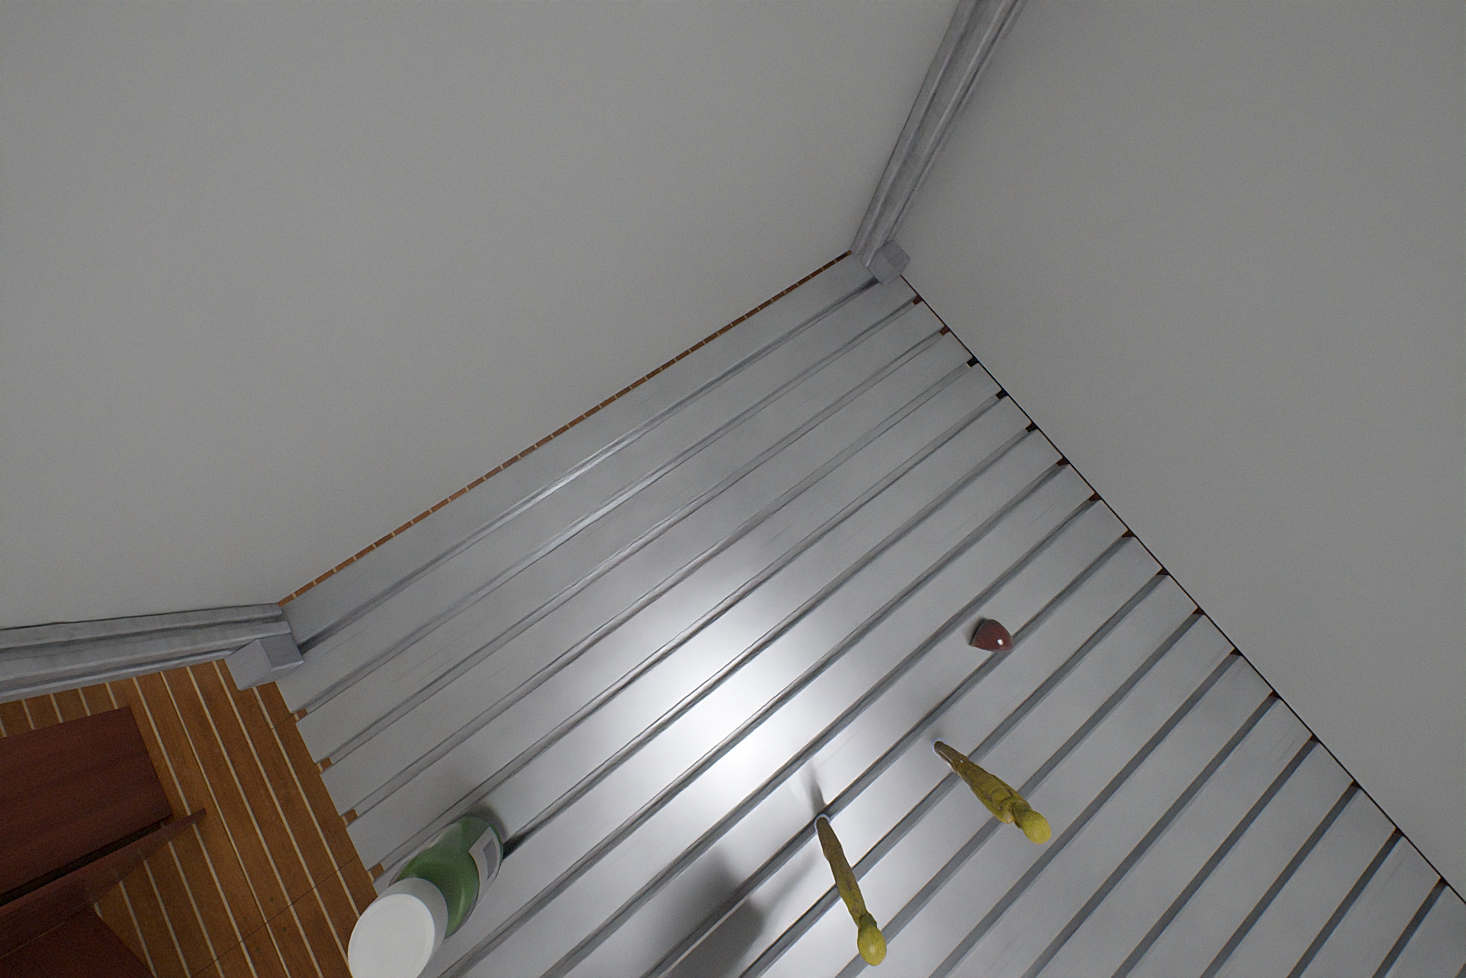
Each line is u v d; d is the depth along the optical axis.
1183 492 0.334
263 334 0.170
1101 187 0.266
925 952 0.310
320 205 0.147
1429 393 0.207
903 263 0.418
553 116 0.168
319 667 0.331
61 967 0.778
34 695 0.220
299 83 0.121
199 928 0.858
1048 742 0.347
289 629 0.333
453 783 0.318
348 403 0.222
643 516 0.372
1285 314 0.232
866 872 0.319
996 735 0.353
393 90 0.134
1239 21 0.191
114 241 0.124
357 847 0.305
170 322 0.148
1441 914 0.334
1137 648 0.369
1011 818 0.250
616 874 0.310
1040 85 0.262
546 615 0.349
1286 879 0.336
